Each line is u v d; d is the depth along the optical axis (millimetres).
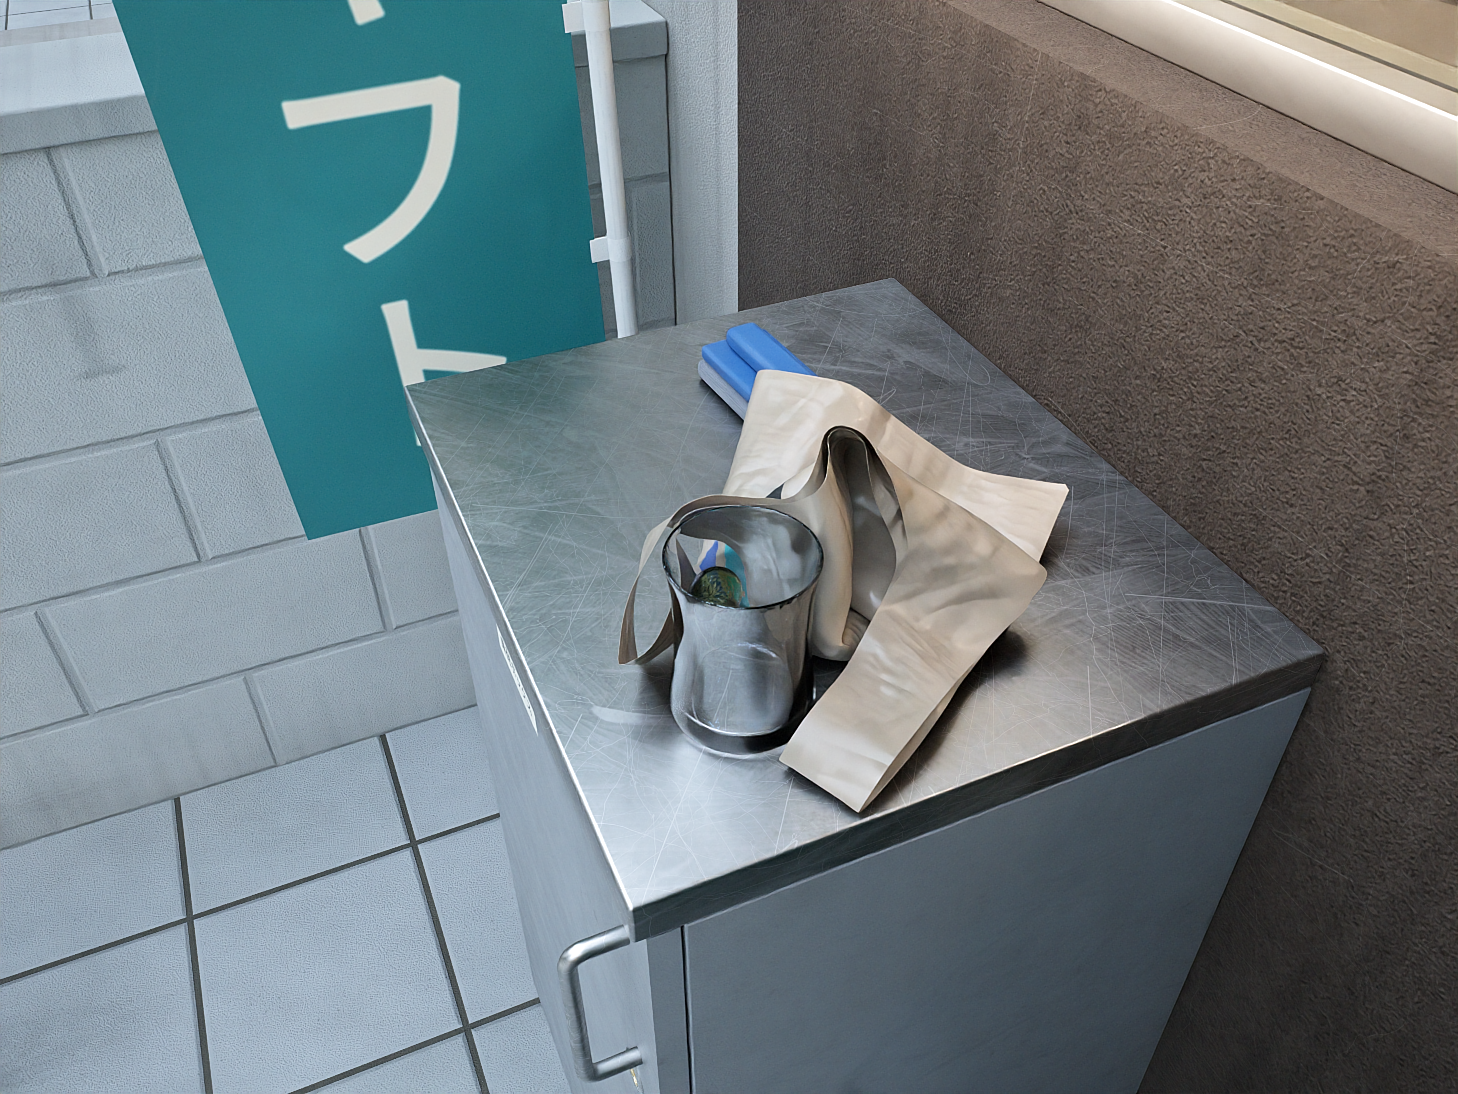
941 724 654
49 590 1501
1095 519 788
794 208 1205
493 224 1160
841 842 606
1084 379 844
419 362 1215
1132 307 778
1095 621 714
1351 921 740
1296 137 679
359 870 1678
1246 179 664
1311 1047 807
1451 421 586
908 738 618
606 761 636
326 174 1074
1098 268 799
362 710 1822
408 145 1086
